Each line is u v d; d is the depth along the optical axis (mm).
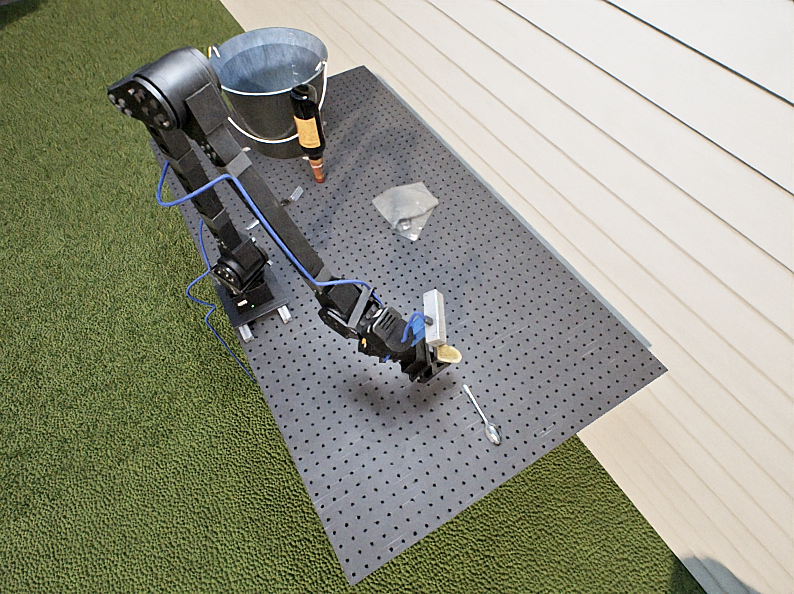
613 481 1516
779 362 797
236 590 1371
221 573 1395
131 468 1569
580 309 996
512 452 835
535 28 932
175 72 479
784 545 985
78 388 1732
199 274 2011
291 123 1164
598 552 1406
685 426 1078
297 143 1237
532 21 921
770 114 639
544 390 898
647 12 716
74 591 1378
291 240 636
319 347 959
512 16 971
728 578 1211
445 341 664
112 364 1783
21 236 2152
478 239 1108
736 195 730
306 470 837
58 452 1603
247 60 1238
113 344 1831
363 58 1690
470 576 1378
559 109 974
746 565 1126
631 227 949
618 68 804
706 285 857
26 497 1525
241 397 1700
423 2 1219
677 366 1015
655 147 814
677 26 687
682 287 903
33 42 3097
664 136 792
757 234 726
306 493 1514
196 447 1603
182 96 486
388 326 687
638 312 1049
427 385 920
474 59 1139
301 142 1091
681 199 821
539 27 913
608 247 1036
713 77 682
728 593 1234
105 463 1580
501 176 1262
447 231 1124
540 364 928
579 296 1014
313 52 1208
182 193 1214
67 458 1592
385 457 835
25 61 2971
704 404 994
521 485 1515
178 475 1553
